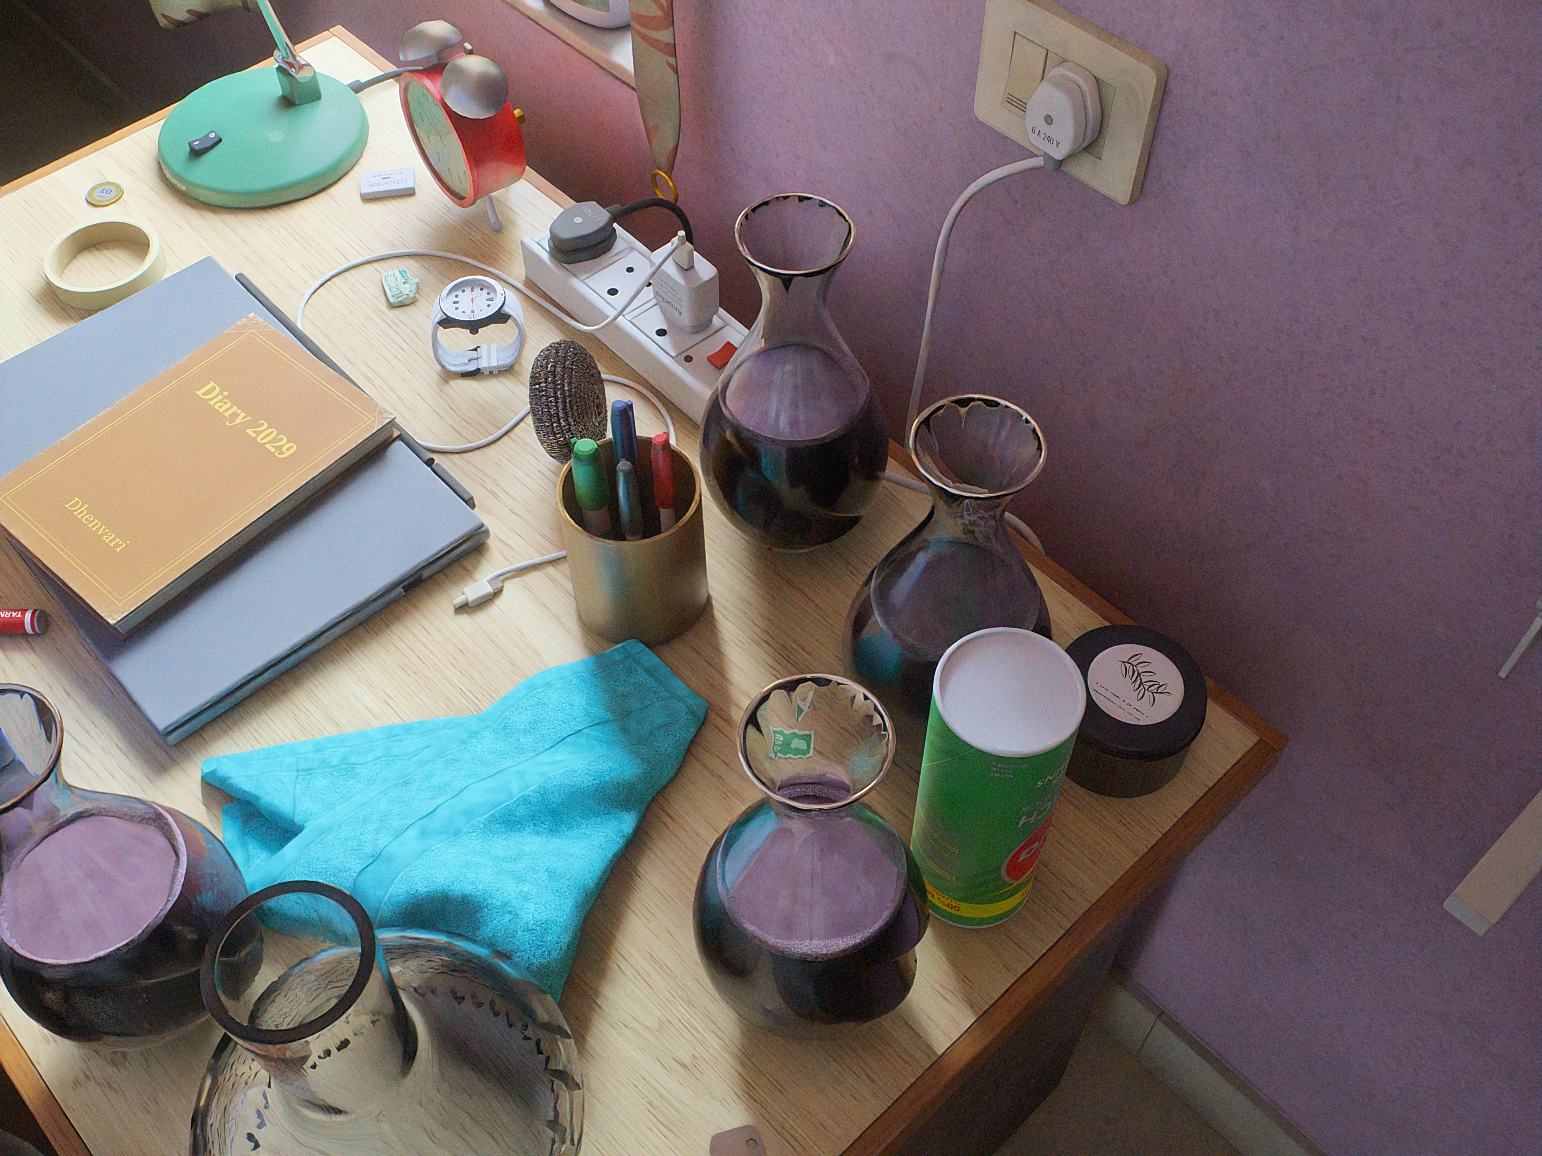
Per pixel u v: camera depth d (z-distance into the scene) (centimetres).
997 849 71.7
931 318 98.3
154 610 88.6
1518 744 84.6
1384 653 88.5
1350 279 75.2
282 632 87.9
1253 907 114.9
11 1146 139.5
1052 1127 139.6
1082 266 89.1
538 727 83.2
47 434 97.3
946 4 85.3
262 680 87.4
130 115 218.5
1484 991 99.5
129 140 118.6
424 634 90.4
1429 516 80.0
